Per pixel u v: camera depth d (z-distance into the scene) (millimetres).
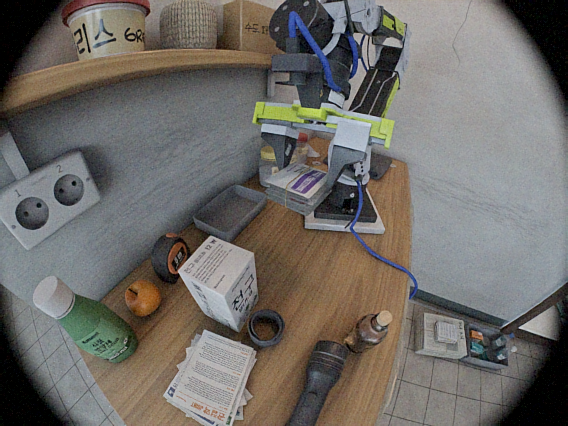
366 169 402
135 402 146
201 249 217
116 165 233
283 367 212
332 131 227
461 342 762
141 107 233
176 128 307
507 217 593
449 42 421
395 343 230
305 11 131
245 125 473
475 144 560
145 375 177
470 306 923
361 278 325
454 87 502
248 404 172
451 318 895
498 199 592
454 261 862
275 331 252
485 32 326
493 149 522
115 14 88
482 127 512
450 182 700
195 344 223
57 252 174
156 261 268
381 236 409
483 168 582
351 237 404
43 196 128
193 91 303
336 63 188
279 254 364
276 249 373
